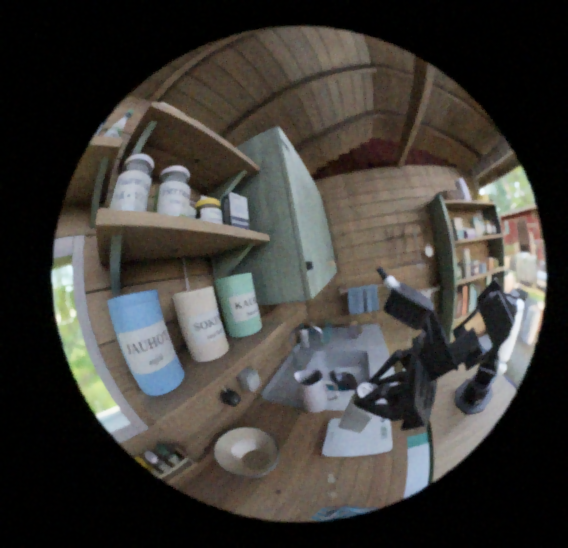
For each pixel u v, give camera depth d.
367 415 0.143
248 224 0.437
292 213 0.434
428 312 0.101
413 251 1.050
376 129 0.938
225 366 0.234
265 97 0.430
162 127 0.116
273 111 0.555
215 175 0.389
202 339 0.249
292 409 0.480
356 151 1.089
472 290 0.652
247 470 0.156
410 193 0.952
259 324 0.420
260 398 0.530
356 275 1.191
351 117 0.766
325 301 1.296
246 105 0.439
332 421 0.370
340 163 1.160
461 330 0.093
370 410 0.127
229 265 0.455
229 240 0.333
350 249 1.186
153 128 0.101
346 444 0.252
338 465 0.178
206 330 0.258
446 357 0.091
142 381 0.104
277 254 0.460
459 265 0.776
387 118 0.685
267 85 0.347
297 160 0.593
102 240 0.077
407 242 1.021
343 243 1.200
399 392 0.098
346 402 0.467
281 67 0.236
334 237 1.218
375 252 1.122
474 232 0.615
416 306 0.109
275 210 0.448
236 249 0.440
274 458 0.219
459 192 0.607
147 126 0.081
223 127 0.514
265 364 0.660
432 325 0.111
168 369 0.152
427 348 0.105
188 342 0.244
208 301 0.277
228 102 0.375
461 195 0.610
